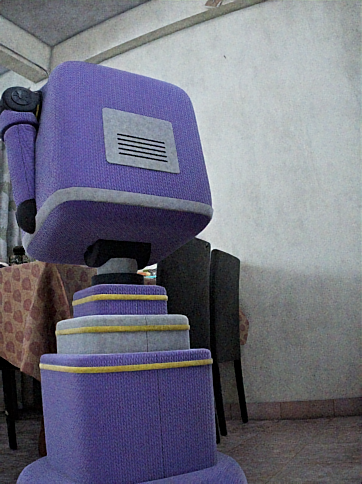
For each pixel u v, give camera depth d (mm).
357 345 2333
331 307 2437
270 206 2701
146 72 3326
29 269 1449
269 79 2829
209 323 2106
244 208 2779
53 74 1062
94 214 970
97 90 1065
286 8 2845
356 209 2451
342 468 1358
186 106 1217
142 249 1128
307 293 2515
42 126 1056
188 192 1098
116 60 3502
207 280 2124
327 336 2421
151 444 899
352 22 2603
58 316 1442
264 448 1796
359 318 2353
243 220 2770
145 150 1070
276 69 2815
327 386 2372
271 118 2783
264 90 2834
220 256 2347
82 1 3226
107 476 836
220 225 2838
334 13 2671
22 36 3452
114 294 1013
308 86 2693
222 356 2290
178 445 932
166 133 1129
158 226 1067
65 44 3691
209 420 994
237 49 2979
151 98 1152
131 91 1124
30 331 1307
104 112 1047
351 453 1526
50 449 1009
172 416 940
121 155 1026
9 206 3197
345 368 2342
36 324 1323
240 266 2734
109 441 855
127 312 1022
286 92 2759
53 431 987
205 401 997
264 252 2676
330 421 2200
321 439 1829
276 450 1738
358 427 1953
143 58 3367
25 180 1054
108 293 1009
